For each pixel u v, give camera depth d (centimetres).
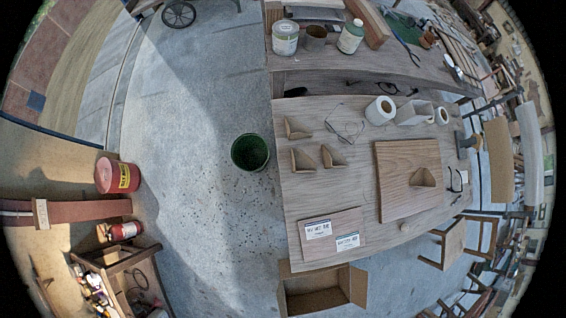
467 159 66.6
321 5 67.4
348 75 75.6
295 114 68.2
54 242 38.4
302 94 123.6
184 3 123.5
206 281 127.5
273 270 130.0
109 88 152.6
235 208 136.5
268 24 63.4
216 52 155.2
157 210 135.1
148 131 144.4
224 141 143.2
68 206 56.5
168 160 141.0
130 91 150.8
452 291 117.0
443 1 197.1
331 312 123.3
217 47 156.1
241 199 137.5
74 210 61.8
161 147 142.4
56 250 37.5
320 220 61.9
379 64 69.1
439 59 72.5
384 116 58.2
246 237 133.6
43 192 38.9
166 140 143.2
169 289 124.5
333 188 64.7
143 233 131.8
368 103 69.3
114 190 105.5
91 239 81.9
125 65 156.1
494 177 52.3
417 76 69.1
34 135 30.4
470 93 75.6
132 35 165.1
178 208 135.8
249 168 140.2
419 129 68.2
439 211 63.0
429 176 58.2
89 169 96.3
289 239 62.2
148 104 148.1
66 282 33.1
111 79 154.5
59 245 42.8
